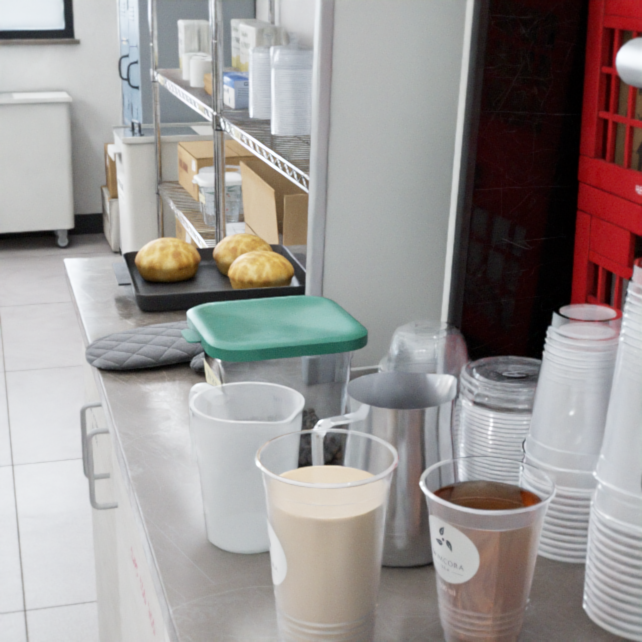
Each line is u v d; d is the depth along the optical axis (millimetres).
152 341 1493
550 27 1230
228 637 901
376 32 1275
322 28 1252
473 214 1269
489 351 1342
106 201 5848
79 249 5868
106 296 1768
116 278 1761
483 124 1236
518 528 838
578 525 999
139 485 1153
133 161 4505
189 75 4030
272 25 4046
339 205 1340
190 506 1111
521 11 1209
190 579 983
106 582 1868
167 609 946
